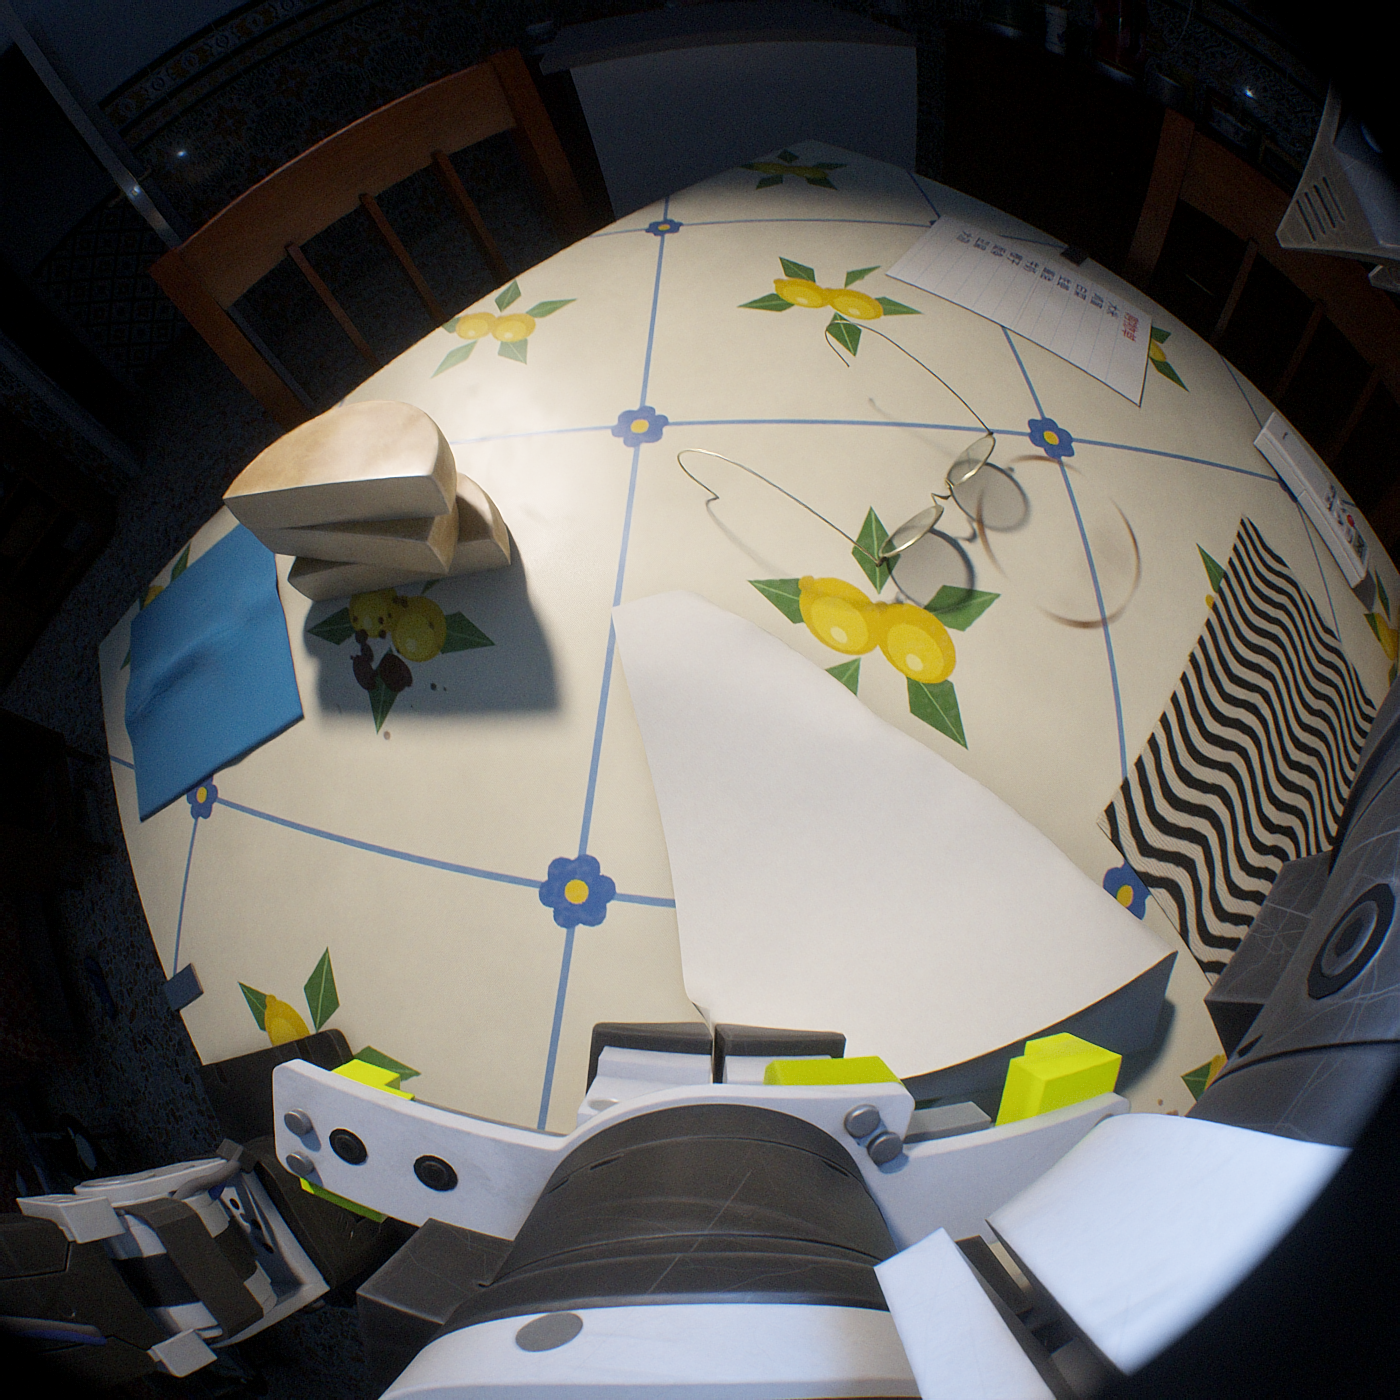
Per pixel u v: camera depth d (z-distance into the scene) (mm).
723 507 293
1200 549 203
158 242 2071
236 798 297
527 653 287
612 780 250
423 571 287
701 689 226
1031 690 213
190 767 315
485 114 409
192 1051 935
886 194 392
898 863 175
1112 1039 133
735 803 210
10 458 1342
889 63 509
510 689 281
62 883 1158
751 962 178
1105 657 206
